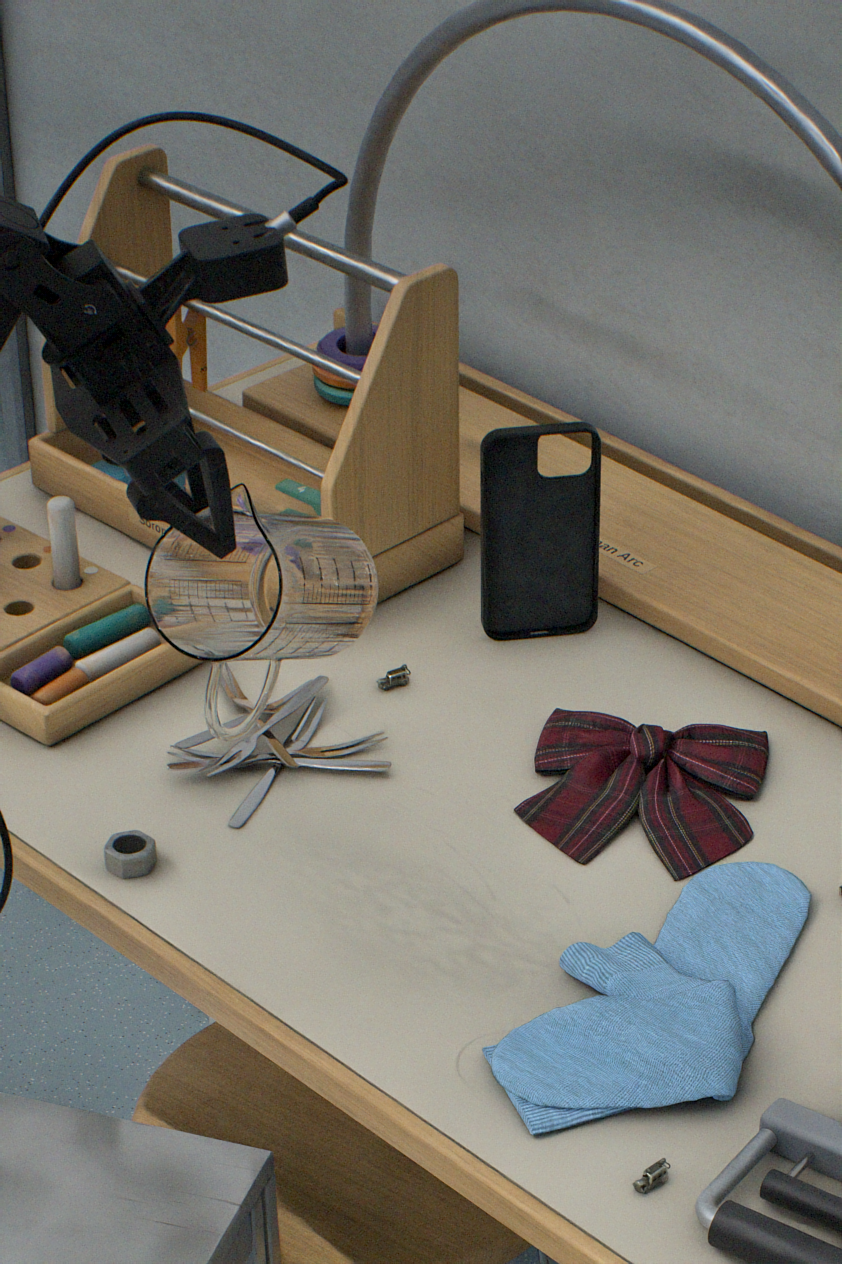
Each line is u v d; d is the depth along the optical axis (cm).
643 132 223.0
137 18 260.2
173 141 264.7
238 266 152.7
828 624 216.3
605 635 219.2
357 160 227.6
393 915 193.8
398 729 209.7
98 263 150.5
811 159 212.3
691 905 193.6
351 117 246.0
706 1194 171.7
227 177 261.6
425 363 212.9
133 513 226.5
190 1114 223.5
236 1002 187.1
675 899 195.5
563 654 217.2
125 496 226.2
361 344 238.3
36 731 207.1
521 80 229.6
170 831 200.4
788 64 209.6
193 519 159.3
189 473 163.6
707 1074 178.2
